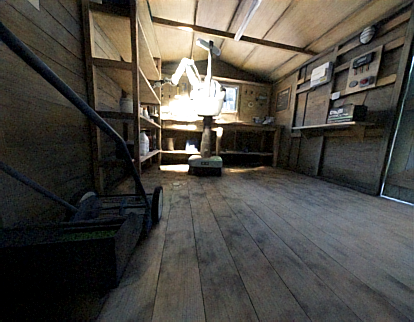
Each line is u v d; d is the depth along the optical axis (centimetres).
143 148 132.7
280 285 48.0
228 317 38.7
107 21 96.7
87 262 35.6
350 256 61.8
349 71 161.3
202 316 38.7
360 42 153.0
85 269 35.7
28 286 33.6
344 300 44.2
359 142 155.7
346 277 51.9
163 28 178.6
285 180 182.6
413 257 62.8
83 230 58.1
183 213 91.5
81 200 70.2
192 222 82.2
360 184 154.1
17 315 37.2
